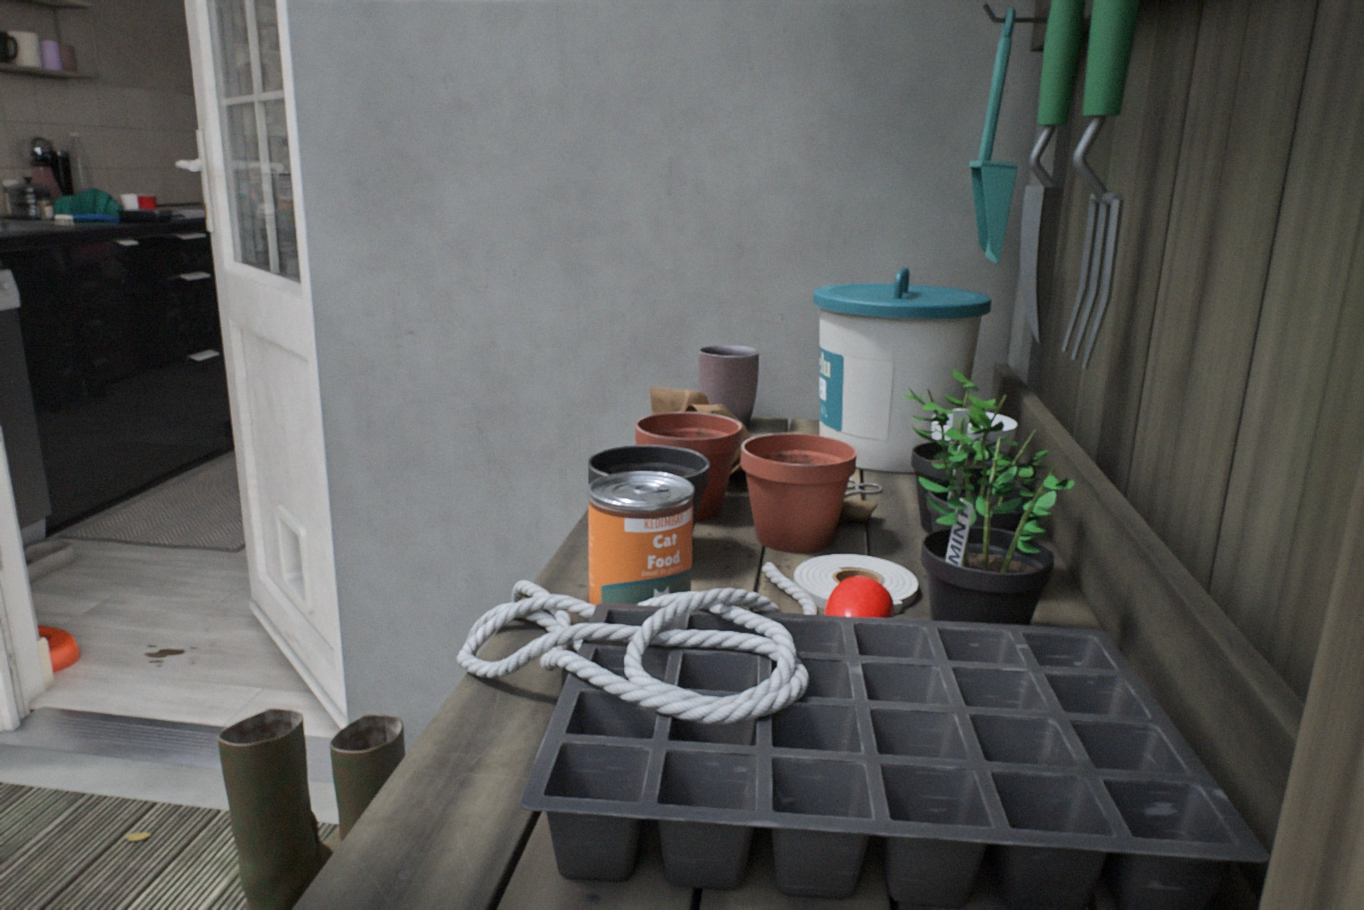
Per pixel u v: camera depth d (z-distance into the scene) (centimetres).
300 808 141.7
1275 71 61.3
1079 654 62.5
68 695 213.0
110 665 225.8
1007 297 131.9
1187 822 47.5
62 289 291.6
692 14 128.2
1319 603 51.9
